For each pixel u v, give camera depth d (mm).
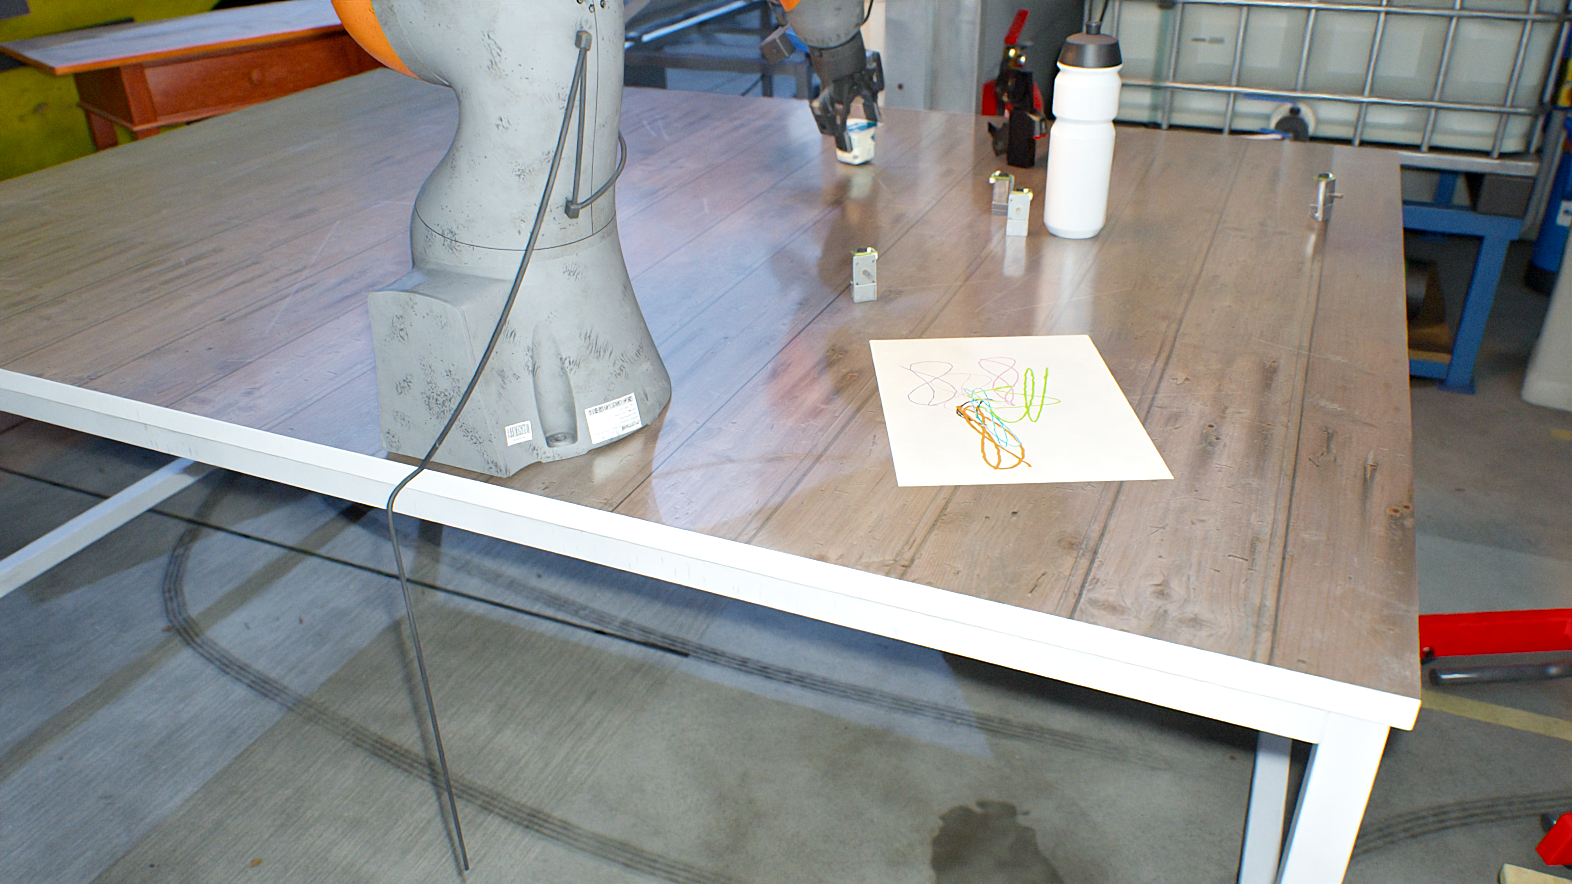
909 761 1727
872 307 1242
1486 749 1719
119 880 1561
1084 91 1325
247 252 1440
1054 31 3275
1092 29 1318
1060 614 778
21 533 2320
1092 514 883
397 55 883
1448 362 2716
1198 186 1591
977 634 822
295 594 2123
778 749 1755
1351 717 731
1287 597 788
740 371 1113
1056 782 1684
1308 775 778
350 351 1173
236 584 2154
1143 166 1678
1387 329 1167
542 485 937
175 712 1851
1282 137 2469
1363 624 761
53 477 2513
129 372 1141
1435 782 1665
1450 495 2332
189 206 1612
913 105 2242
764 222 1493
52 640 2018
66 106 3403
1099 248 1386
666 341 1177
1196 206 1516
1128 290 1270
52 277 1380
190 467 2108
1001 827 1614
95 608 2097
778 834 1612
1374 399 1036
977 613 801
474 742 1781
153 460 2569
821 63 1592
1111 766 1709
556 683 1896
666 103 2077
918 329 1190
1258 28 2559
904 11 2167
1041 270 1327
